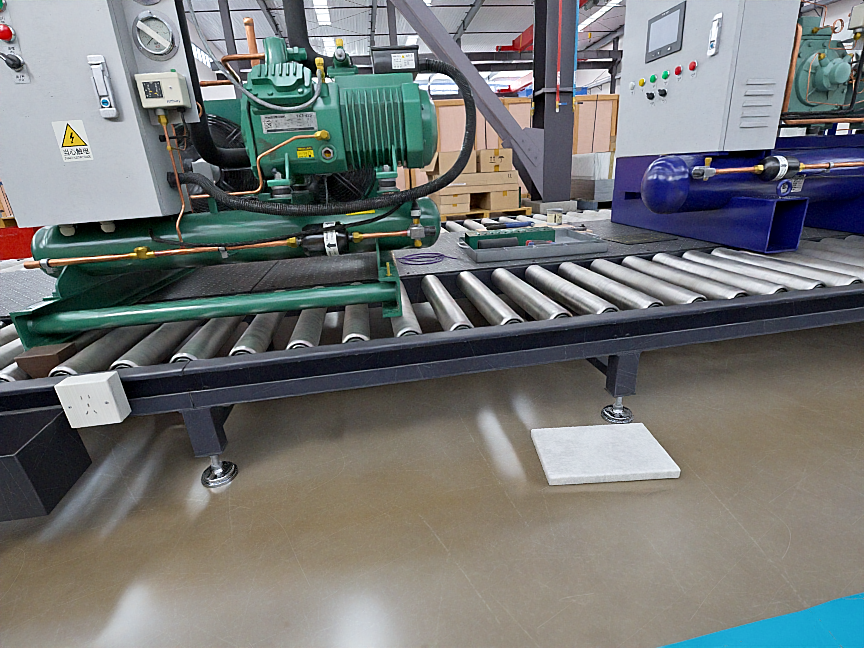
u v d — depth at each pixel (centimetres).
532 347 91.1
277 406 113.4
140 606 60.8
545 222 226.2
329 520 74.7
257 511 77.7
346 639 55.1
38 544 72.6
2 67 77.8
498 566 64.0
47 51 77.9
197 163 136.0
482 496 78.0
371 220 93.6
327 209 88.8
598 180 480.1
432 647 53.5
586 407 103.9
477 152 435.2
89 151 84.5
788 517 68.6
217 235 99.4
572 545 66.7
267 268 155.3
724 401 102.4
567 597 58.7
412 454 90.9
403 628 56.0
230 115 141.9
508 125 452.9
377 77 93.1
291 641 55.2
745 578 59.3
